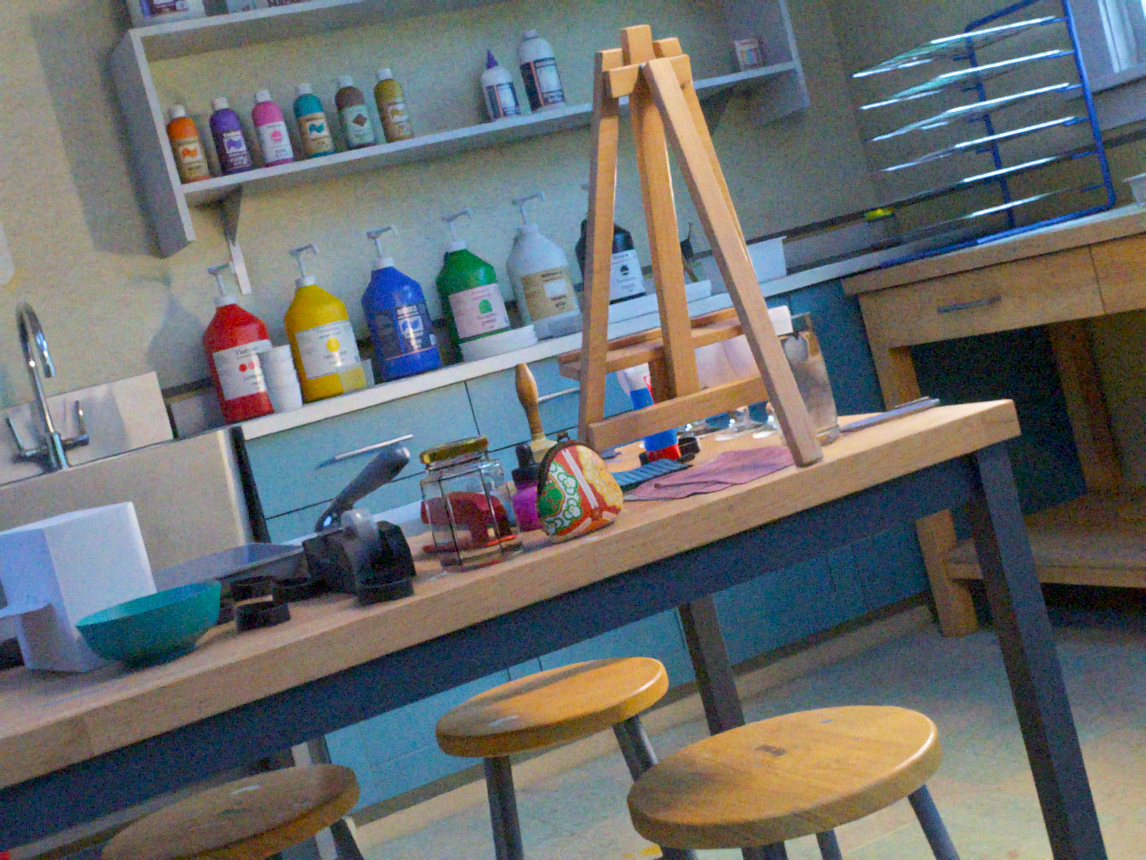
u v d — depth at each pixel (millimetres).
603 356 1715
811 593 3745
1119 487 3975
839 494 1594
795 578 3729
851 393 3814
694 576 1540
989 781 2778
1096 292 3101
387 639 1392
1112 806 2527
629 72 1661
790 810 1484
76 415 3603
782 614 3700
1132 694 3037
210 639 1490
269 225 3843
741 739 1742
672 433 1911
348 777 2030
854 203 4551
